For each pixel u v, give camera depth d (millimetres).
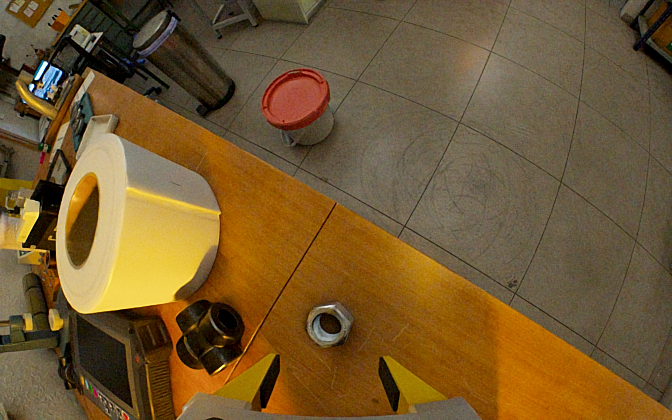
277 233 205
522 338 139
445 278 165
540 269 815
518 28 996
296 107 978
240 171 227
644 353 527
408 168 1049
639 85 704
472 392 141
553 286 783
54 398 234
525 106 936
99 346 205
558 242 807
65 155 407
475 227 929
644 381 485
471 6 1101
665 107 621
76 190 151
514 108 951
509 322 145
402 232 1010
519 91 954
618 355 593
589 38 843
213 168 238
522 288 827
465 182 971
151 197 146
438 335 158
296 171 1192
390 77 1151
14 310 289
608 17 792
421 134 1058
